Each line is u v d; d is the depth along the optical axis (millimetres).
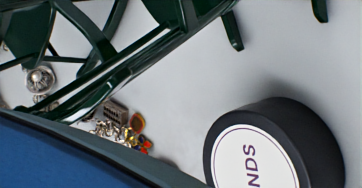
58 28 509
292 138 357
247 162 379
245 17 393
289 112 372
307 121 370
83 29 342
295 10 370
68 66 513
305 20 367
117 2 448
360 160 366
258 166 374
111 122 482
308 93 378
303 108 377
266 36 387
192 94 436
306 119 370
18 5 398
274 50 386
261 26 387
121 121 478
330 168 365
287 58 381
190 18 302
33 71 521
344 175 373
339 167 370
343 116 366
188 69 433
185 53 431
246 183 383
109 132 500
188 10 301
